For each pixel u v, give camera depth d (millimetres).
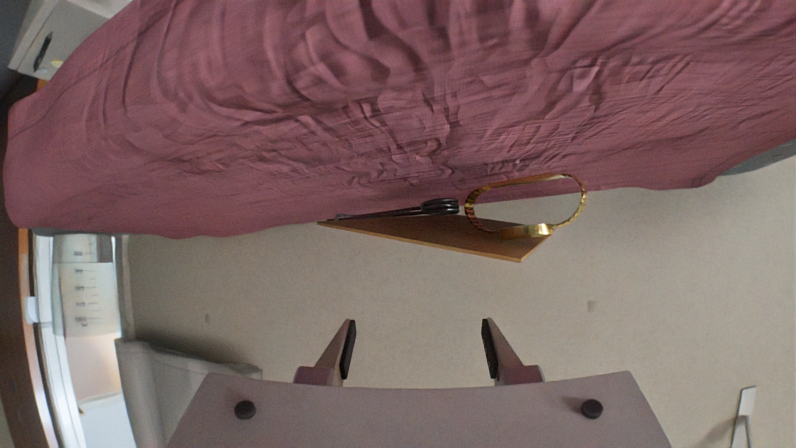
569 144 162
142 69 80
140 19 88
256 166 168
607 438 69
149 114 83
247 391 90
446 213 276
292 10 60
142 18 88
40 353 996
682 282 306
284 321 482
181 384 478
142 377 563
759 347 257
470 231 231
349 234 452
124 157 104
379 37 63
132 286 644
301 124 120
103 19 338
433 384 400
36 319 928
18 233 900
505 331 375
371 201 313
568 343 349
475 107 115
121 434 2135
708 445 267
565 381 89
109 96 88
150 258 617
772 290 257
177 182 181
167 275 591
